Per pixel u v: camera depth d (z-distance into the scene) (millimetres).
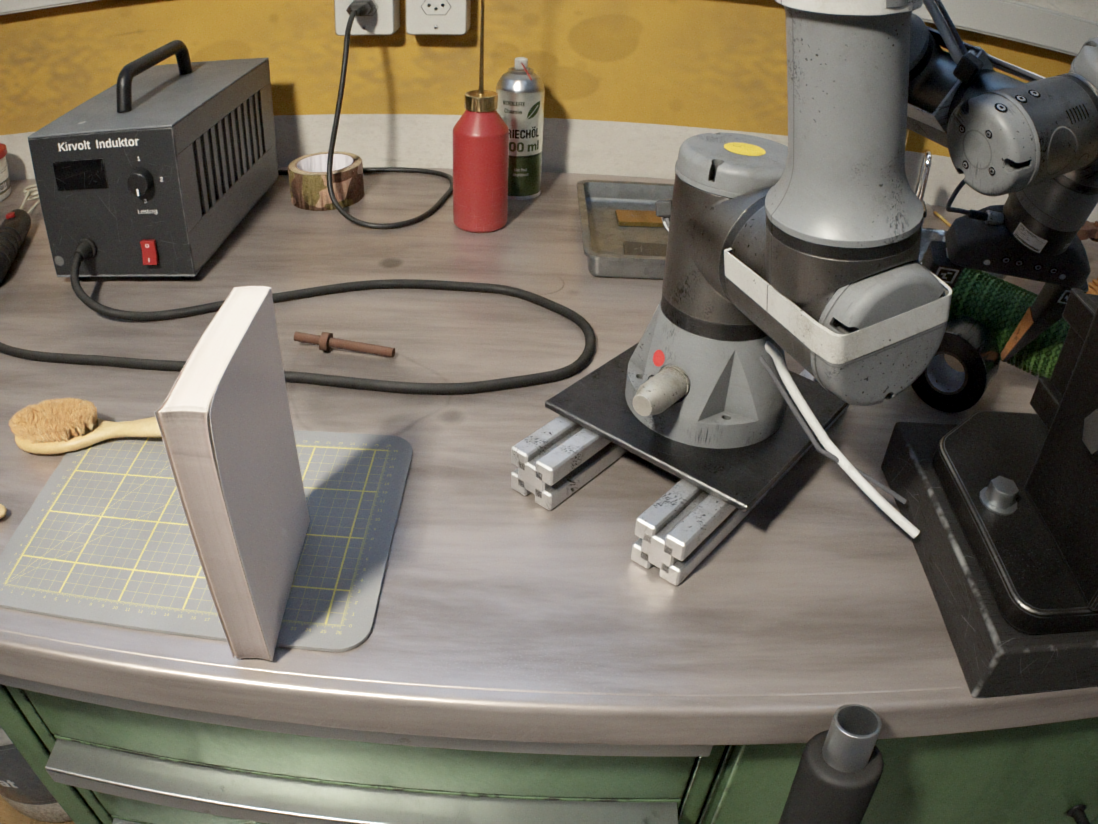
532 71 1036
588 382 674
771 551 590
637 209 1099
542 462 598
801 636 526
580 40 1109
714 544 584
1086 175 485
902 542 601
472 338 812
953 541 532
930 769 587
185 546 558
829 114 385
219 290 876
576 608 540
